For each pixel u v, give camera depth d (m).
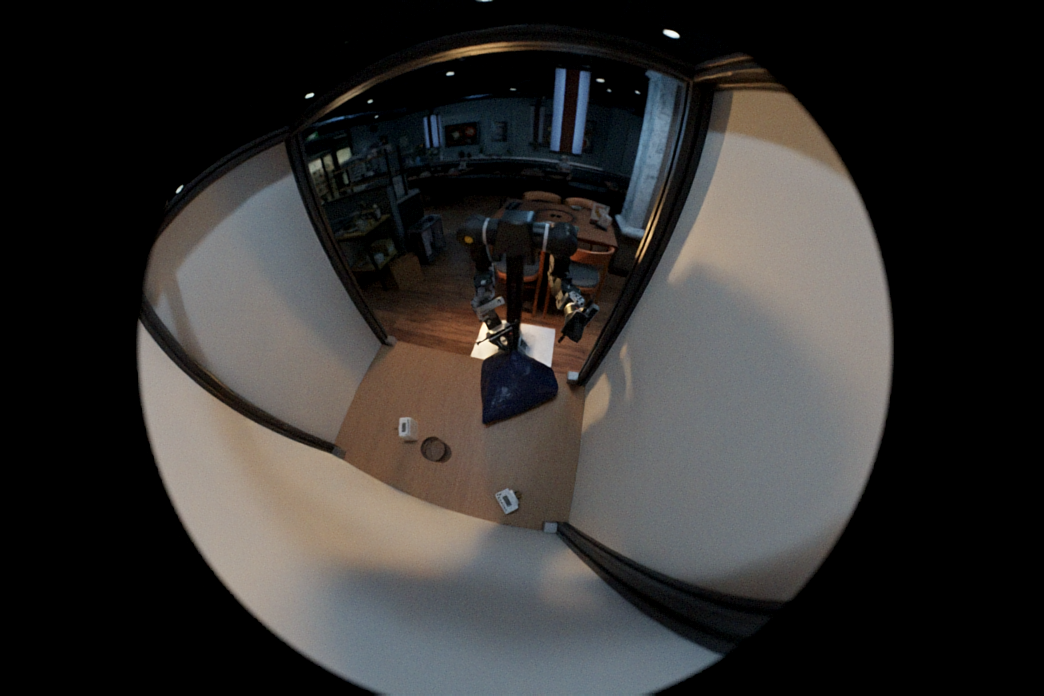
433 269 2.481
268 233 0.258
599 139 3.420
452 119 3.482
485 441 0.705
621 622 0.067
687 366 0.245
